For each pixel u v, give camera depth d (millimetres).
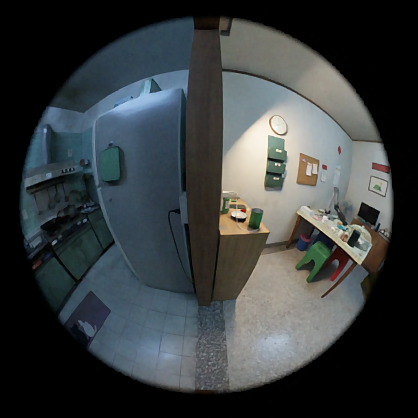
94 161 401
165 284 833
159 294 861
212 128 275
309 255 893
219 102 239
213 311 732
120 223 563
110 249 1326
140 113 334
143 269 748
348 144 716
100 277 792
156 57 333
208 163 317
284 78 484
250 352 282
